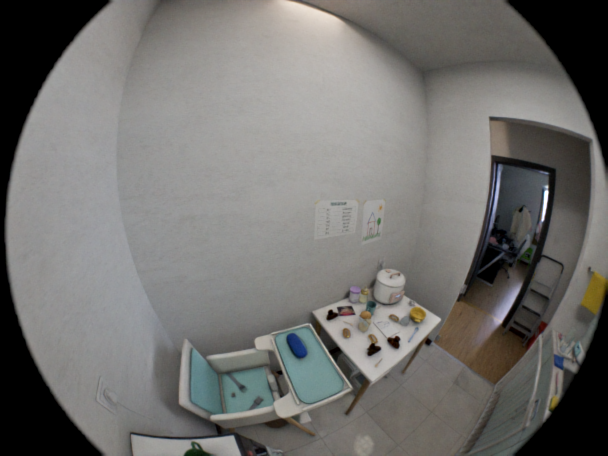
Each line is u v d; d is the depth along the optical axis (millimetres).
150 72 335
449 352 1200
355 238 1102
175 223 605
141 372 318
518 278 2030
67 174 143
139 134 423
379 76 831
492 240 2114
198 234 666
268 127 673
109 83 194
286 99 662
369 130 917
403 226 1344
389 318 986
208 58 437
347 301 1176
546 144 535
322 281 1076
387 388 1016
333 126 808
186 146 543
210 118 551
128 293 440
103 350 189
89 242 257
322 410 891
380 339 834
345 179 936
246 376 734
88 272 233
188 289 699
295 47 573
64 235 147
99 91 164
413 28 513
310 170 826
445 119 1018
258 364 805
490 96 588
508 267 2528
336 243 1037
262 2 375
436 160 1208
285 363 689
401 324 922
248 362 772
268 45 520
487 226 1639
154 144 472
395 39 693
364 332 896
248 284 844
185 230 634
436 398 786
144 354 396
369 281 1326
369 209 1088
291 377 617
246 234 771
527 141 779
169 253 620
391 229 1268
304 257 958
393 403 868
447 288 1240
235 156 650
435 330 1324
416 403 808
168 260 623
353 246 1114
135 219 509
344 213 999
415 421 655
